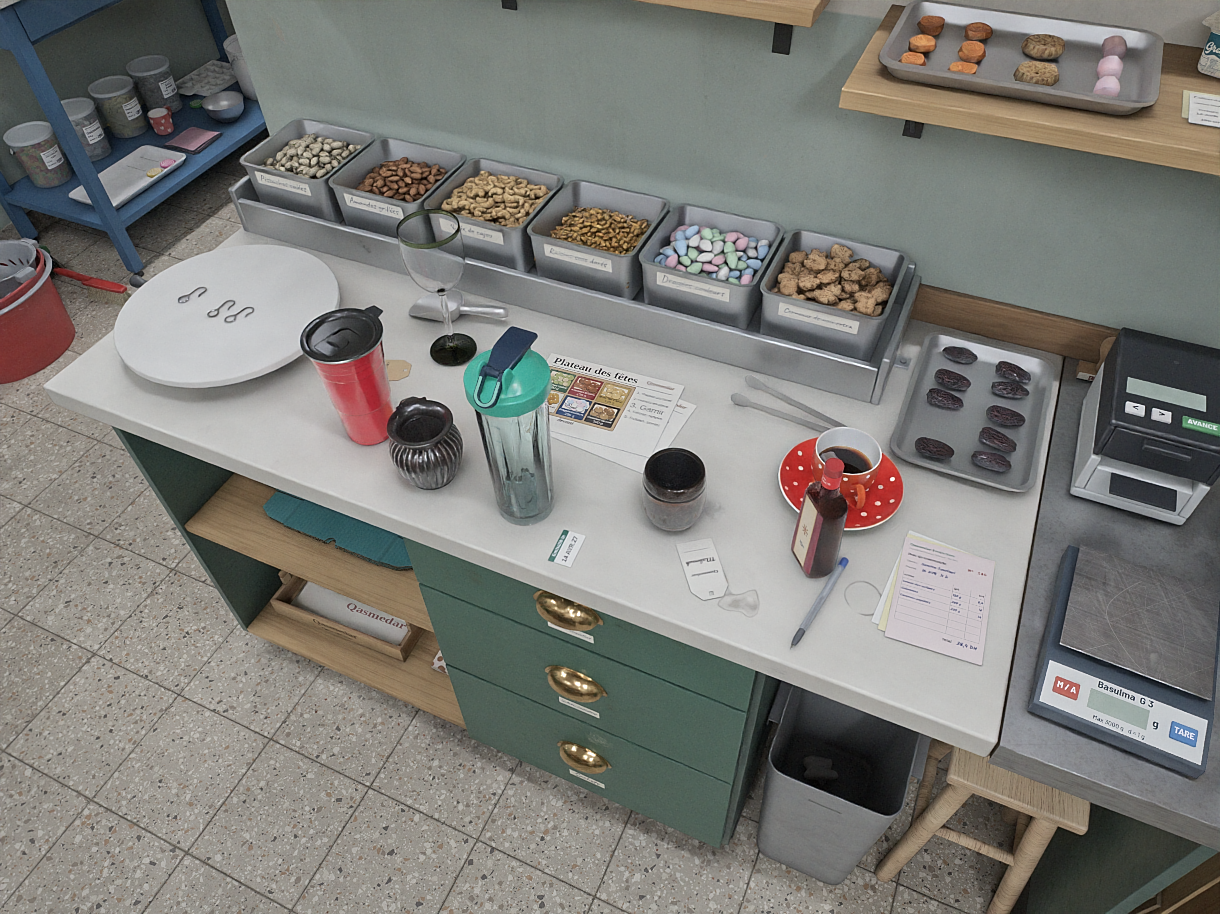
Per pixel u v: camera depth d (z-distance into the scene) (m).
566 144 1.415
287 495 1.662
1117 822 1.232
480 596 1.256
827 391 1.253
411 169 1.448
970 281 1.284
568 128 1.393
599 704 1.344
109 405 1.272
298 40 1.498
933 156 1.180
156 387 1.295
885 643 0.983
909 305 1.244
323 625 1.867
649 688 1.234
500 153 1.484
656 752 1.389
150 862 1.697
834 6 1.101
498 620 1.287
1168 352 1.085
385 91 1.495
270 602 1.944
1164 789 0.868
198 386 1.229
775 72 1.191
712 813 1.460
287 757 1.829
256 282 1.370
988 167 1.159
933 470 1.149
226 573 1.788
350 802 1.764
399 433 1.107
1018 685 0.945
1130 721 0.883
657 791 1.495
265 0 1.468
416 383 1.286
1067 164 1.115
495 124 1.447
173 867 1.689
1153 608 0.947
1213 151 0.824
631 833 1.709
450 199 1.399
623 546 1.081
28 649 2.018
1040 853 1.377
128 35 3.252
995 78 0.886
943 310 1.319
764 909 1.613
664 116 1.307
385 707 1.898
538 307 1.380
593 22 1.251
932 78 0.914
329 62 1.502
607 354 1.318
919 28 1.006
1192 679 0.891
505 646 1.341
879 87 0.926
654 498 1.041
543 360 0.975
